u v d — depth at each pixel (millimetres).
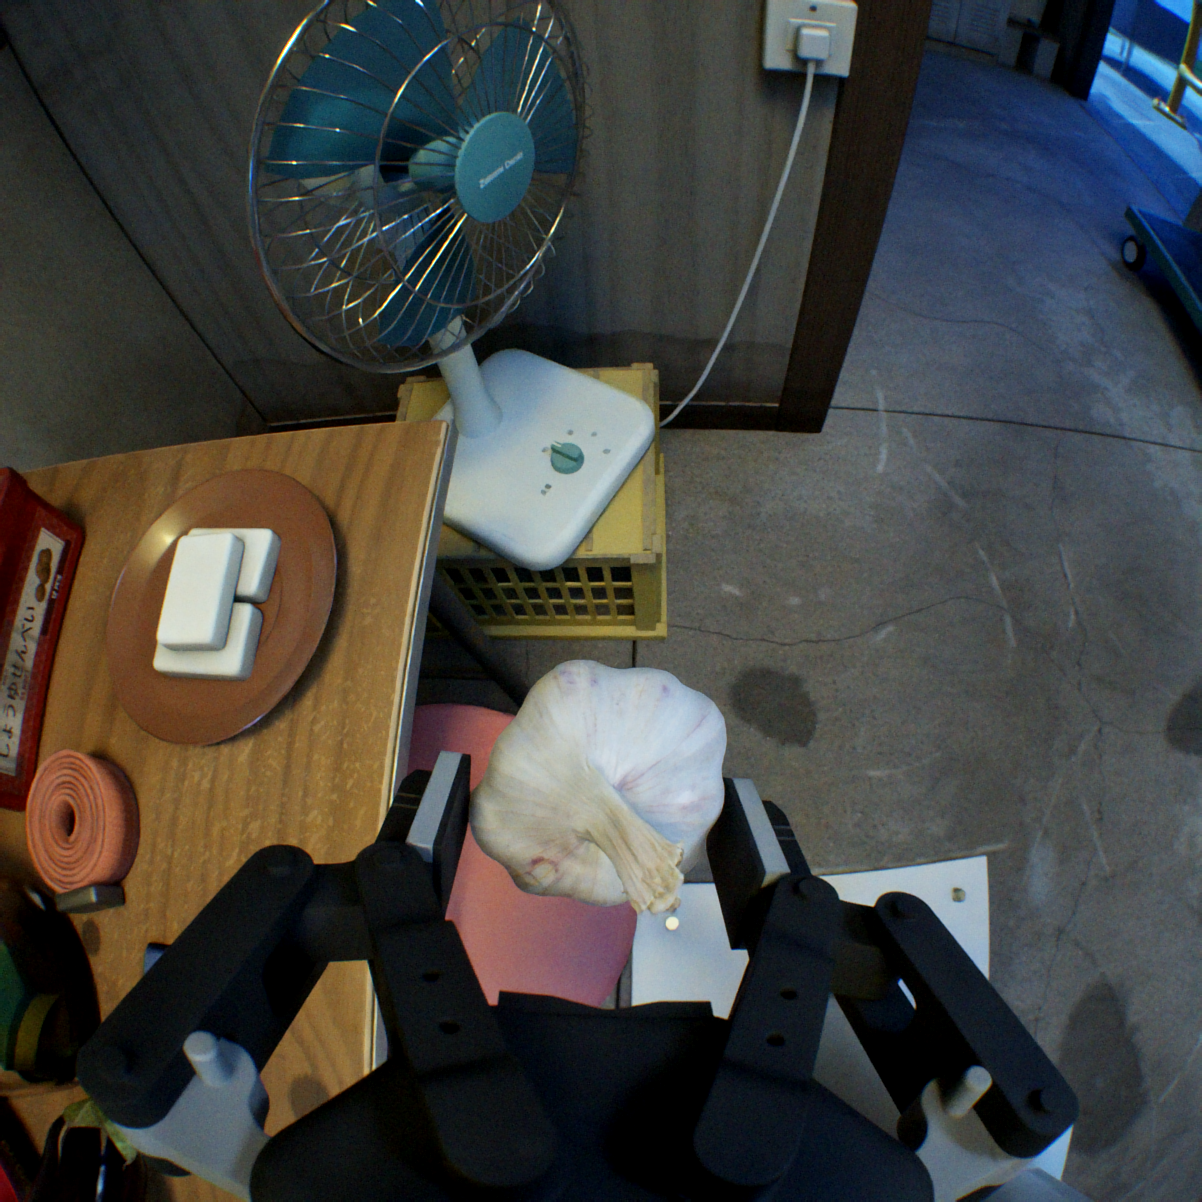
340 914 94
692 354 867
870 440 994
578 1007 79
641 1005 80
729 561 934
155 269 687
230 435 936
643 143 562
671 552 948
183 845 290
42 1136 204
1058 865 703
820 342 812
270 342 851
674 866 98
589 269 734
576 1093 64
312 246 689
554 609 931
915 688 832
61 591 352
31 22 274
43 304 510
